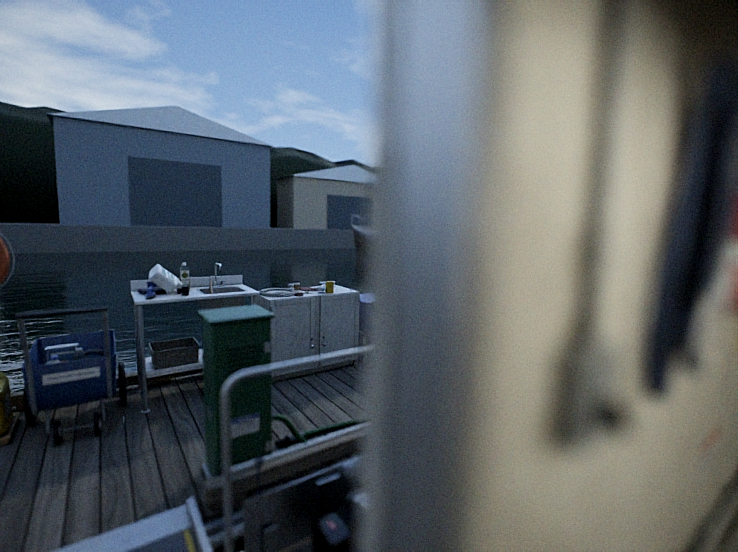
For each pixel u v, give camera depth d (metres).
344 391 3.364
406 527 0.372
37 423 2.668
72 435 2.539
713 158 0.483
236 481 1.967
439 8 0.303
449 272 0.309
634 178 0.460
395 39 0.400
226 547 1.572
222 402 1.489
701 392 0.785
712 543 1.031
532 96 0.322
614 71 0.370
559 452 0.433
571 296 0.403
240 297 3.266
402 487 0.374
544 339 0.381
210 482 1.940
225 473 1.527
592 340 0.404
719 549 1.033
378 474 0.495
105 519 1.832
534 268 0.355
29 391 2.242
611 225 0.439
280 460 2.143
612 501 0.555
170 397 3.145
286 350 3.494
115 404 2.991
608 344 0.415
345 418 2.891
